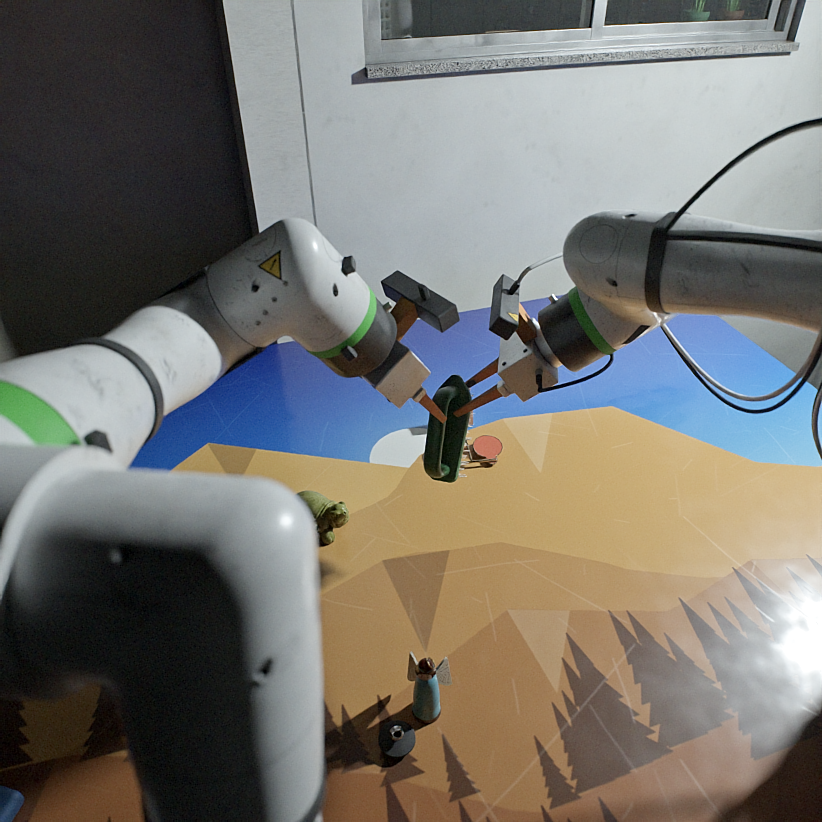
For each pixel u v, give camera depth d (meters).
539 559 1.051
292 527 0.293
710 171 1.824
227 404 1.391
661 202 1.837
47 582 0.272
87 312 1.938
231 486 0.301
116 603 0.269
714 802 0.758
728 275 0.619
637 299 0.693
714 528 1.096
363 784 0.783
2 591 0.269
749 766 0.789
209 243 1.927
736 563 1.037
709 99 1.688
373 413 1.359
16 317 1.882
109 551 0.274
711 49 1.586
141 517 0.283
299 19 1.309
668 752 0.806
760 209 1.959
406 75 1.416
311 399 1.400
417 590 1.008
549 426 1.317
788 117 1.793
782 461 1.224
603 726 0.834
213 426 1.333
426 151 1.551
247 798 0.309
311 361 1.517
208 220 1.886
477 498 1.161
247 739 0.296
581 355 0.860
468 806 0.761
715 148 1.783
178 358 0.588
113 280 1.905
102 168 1.719
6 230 1.736
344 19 1.333
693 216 0.660
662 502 1.146
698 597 0.988
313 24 1.321
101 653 0.275
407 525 1.113
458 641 0.936
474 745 0.818
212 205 1.864
